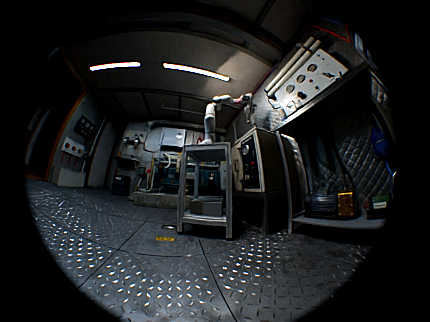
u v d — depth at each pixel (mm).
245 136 871
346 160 335
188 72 1247
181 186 663
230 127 2412
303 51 472
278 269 190
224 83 1444
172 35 698
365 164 197
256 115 1444
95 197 828
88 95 1045
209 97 1757
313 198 408
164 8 366
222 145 709
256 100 1443
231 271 233
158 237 455
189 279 191
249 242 437
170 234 522
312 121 511
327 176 466
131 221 575
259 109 1372
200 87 1534
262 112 1305
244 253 342
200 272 231
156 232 512
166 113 2172
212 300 110
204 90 1598
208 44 849
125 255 224
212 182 1626
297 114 498
